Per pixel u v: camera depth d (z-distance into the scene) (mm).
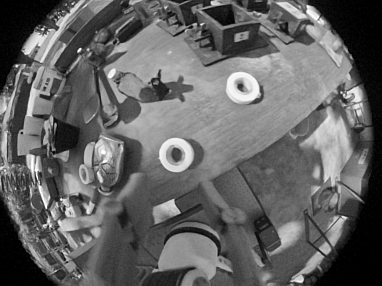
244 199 760
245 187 760
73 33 733
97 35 239
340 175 637
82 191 298
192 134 219
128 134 249
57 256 1260
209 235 270
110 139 218
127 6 236
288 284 618
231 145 204
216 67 208
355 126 497
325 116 739
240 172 771
